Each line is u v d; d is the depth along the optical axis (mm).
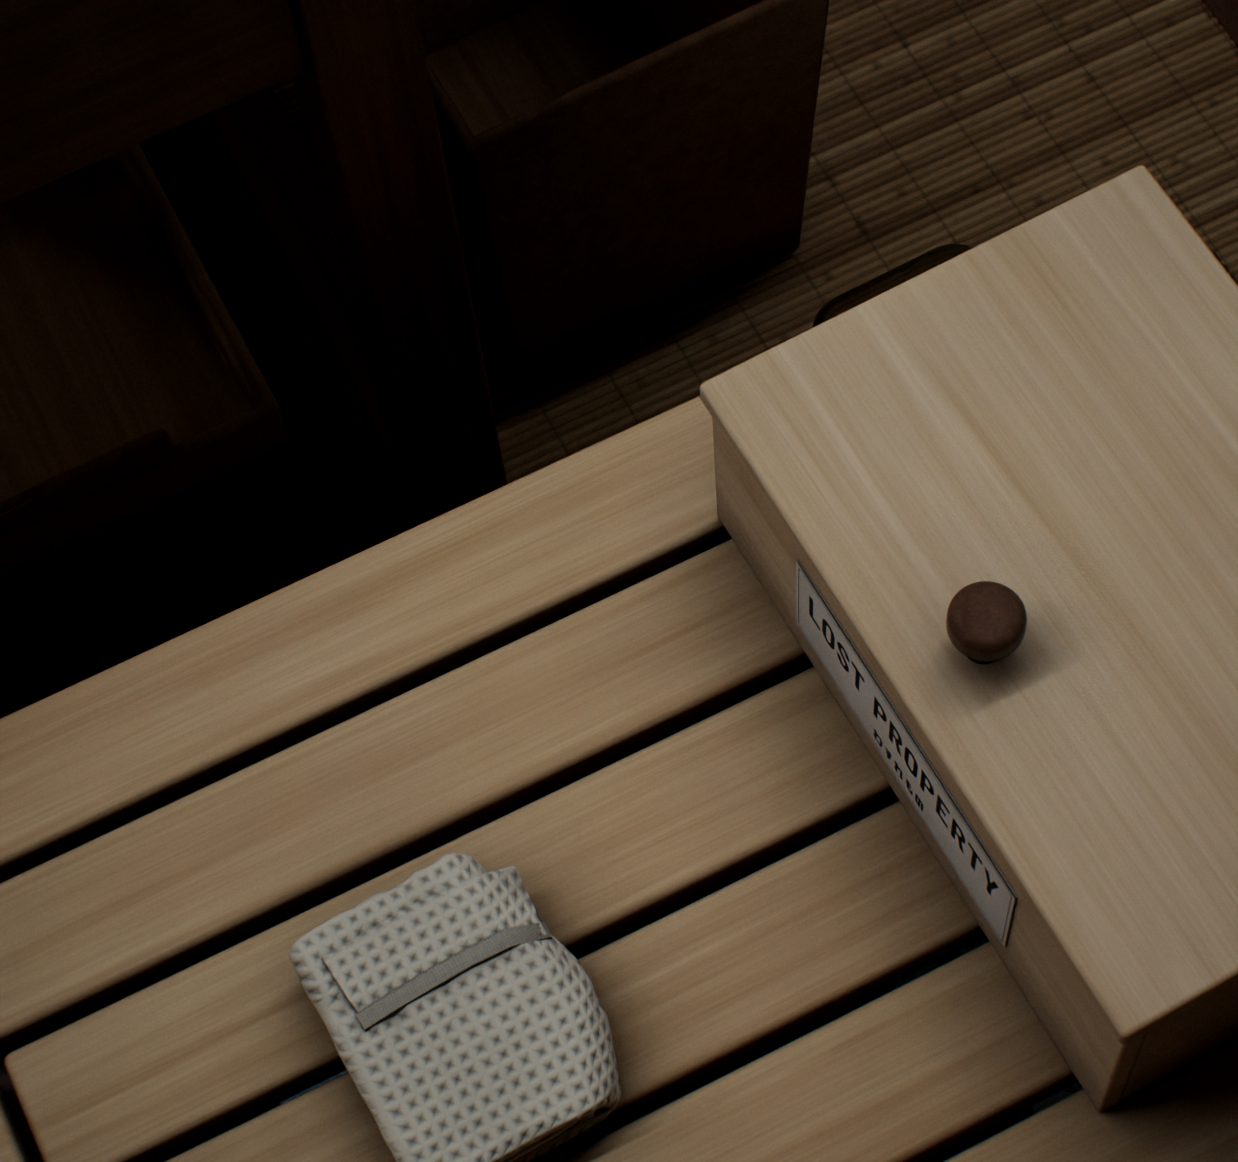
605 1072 975
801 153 1571
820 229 1672
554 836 1043
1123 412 995
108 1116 1003
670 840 1040
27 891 1044
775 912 1025
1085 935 907
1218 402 994
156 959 1030
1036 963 966
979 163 1688
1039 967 964
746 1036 1005
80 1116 1003
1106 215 1033
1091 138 1692
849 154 1695
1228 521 973
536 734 1063
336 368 1411
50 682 1339
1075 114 1701
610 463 1115
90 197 1460
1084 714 942
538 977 986
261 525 1372
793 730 1058
